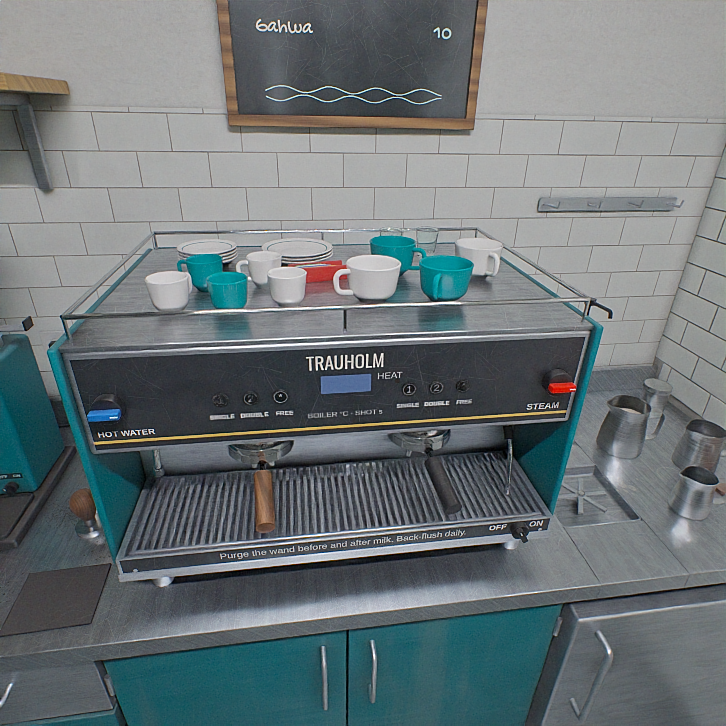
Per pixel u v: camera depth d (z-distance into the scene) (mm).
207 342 654
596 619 900
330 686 928
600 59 1088
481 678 991
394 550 851
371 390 726
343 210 1155
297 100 1020
